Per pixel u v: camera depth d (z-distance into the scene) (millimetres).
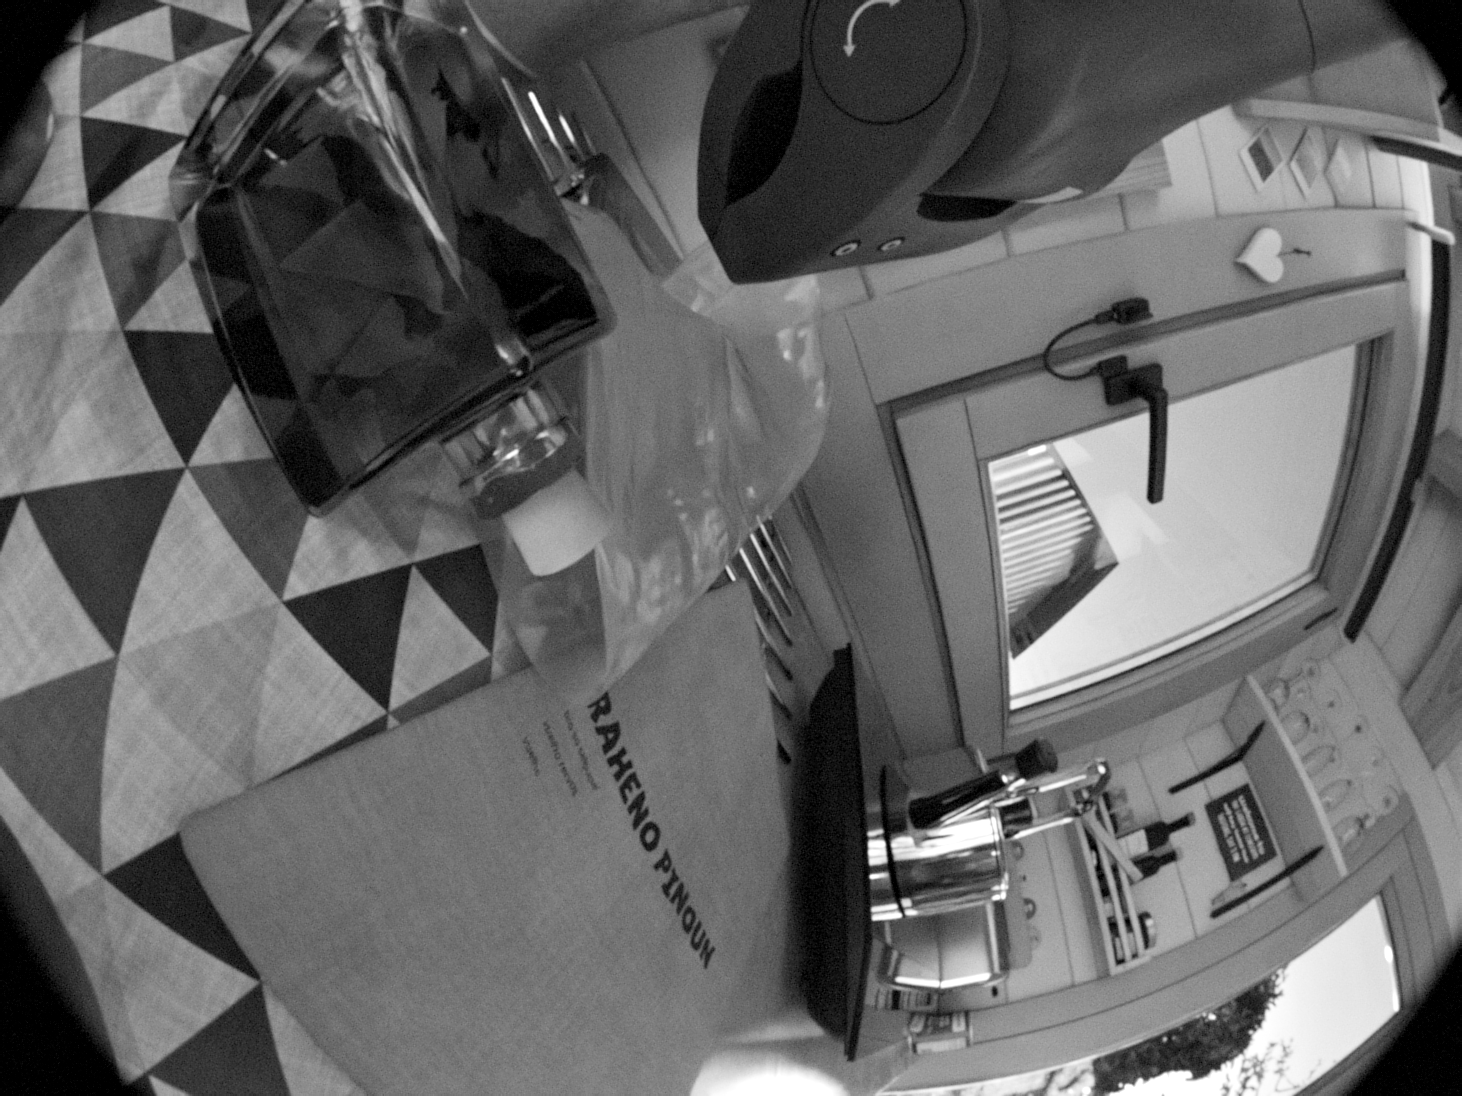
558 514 107
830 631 638
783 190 98
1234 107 197
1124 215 315
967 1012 500
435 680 121
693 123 324
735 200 125
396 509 124
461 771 113
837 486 493
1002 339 389
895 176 74
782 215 103
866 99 68
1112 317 345
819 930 267
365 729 94
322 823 70
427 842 93
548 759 147
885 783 418
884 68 61
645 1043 116
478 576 150
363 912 67
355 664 98
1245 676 666
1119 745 805
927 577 559
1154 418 341
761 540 510
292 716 76
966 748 427
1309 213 216
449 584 137
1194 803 672
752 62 81
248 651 70
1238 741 680
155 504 53
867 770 361
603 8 179
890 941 277
